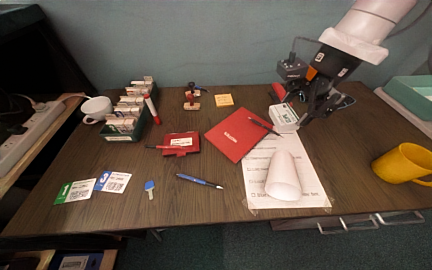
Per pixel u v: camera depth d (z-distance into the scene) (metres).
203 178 0.425
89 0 0.478
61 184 0.413
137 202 0.383
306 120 0.326
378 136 0.525
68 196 0.390
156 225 0.351
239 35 0.583
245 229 0.962
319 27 0.577
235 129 0.528
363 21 0.221
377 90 0.725
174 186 0.410
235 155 0.460
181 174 0.422
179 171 0.438
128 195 0.394
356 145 0.500
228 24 0.552
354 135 0.527
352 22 0.230
